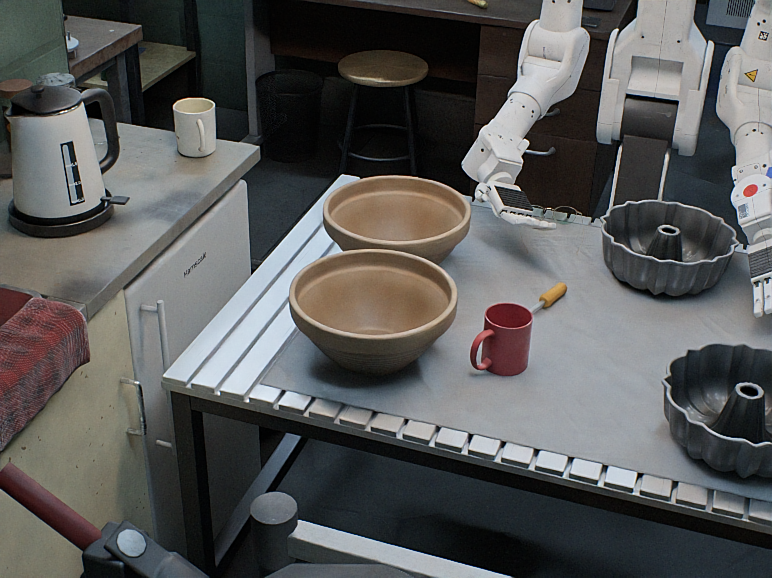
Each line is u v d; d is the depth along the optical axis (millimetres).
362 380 1831
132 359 1904
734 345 1763
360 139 4389
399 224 2213
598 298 2067
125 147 2179
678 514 1627
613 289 2096
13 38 2172
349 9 4045
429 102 4304
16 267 1775
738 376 1791
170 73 4645
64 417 1705
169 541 2189
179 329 2049
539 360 1890
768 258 1990
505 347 1817
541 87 2343
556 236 2271
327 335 1733
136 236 1870
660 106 2378
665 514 1636
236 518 2231
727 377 1786
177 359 1874
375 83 3679
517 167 2193
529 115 2326
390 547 852
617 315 2017
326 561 858
